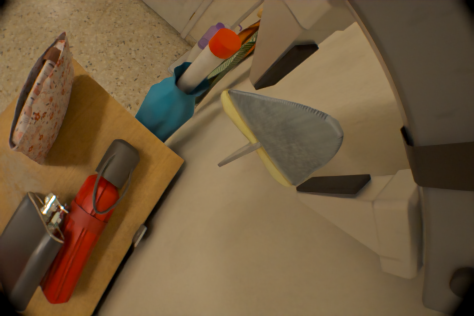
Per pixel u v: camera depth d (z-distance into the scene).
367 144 0.093
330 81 0.166
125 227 0.232
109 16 1.115
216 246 0.130
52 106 0.140
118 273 0.235
